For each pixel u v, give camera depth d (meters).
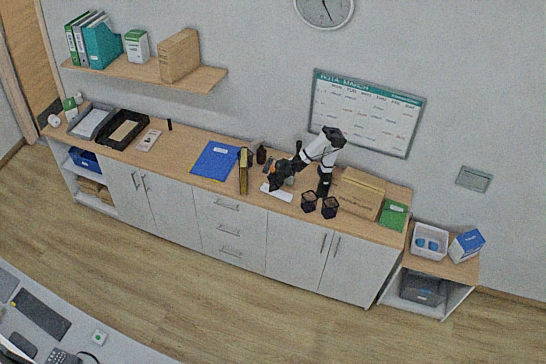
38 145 3.853
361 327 2.611
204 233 2.701
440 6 1.508
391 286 2.735
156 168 2.383
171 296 2.746
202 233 2.712
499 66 1.573
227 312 2.681
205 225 2.620
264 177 2.354
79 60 2.261
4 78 3.164
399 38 1.711
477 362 2.356
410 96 1.891
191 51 2.122
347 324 2.630
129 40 2.177
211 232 2.655
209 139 2.579
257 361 2.432
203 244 2.820
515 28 1.403
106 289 2.743
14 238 2.991
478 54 1.585
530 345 2.392
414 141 2.094
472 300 2.727
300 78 2.099
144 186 2.494
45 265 2.836
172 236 2.923
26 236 3.018
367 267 2.285
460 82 1.731
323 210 2.184
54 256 2.905
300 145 2.370
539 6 1.268
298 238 2.329
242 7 1.904
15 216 3.161
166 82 2.126
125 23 2.234
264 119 2.406
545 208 1.987
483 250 2.454
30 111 3.824
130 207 2.869
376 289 2.420
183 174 2.353
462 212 2.302
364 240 2.117
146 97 2.648
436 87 1.810
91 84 2.765
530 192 1.967
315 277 2.575
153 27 2.189
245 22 1.965
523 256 2.331
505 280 2.572
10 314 1.778
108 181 2.729
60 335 1.721
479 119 1.821
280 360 2.441
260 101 2.317
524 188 1.970
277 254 2.541
